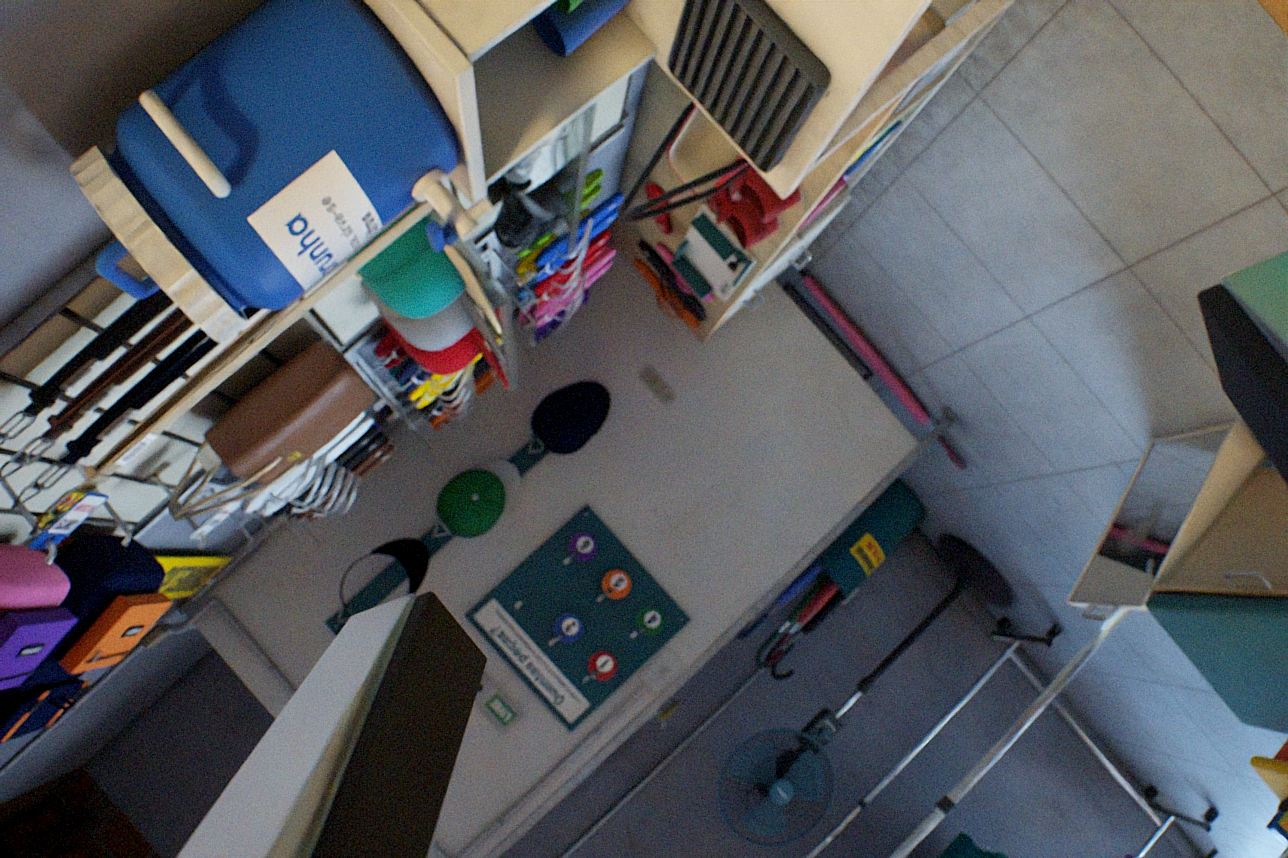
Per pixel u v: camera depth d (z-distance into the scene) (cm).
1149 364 218.8
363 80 83.6
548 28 110.6
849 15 82.2
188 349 112.6
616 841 390.0
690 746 400.1
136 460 156.1
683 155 153.2
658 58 116.1
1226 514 198.4
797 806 403.6
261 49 82.1
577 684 289.4
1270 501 188.1
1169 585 190.5
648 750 397.2
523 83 111.1
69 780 358.0
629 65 113.5
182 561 224.0
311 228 85.9
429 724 7.9
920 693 418.6
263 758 7.3
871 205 268.3
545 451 287.6
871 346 331.7
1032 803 420.0
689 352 309.8
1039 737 424.6
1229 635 173.7
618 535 298.6
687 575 300.3
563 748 287.3
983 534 371.8
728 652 408.0
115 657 166.4
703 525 303.2
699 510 303.6
